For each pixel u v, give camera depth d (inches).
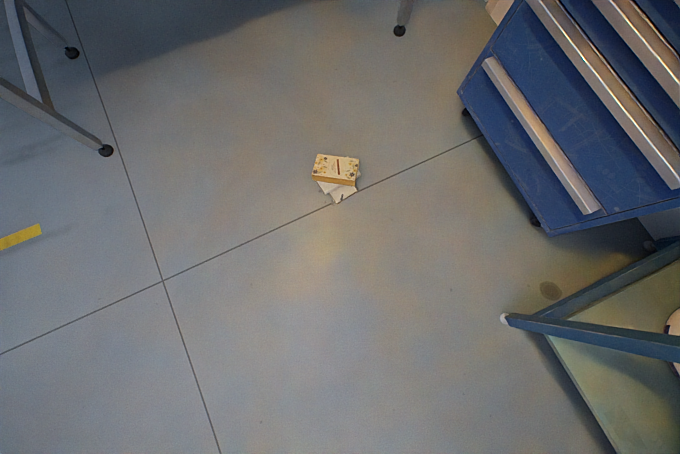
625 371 33.54
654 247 43.48
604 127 27.67
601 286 36.27
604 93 25.42
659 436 32.11
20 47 39.30
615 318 34.78
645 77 23.54
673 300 35.19
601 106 27.17
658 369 33.57
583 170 31.20
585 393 33.07
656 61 21.60
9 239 44.95
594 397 32.98
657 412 32.63
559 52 28.54
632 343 23.73
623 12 22.27
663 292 35.39
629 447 31.92
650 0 21.34
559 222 36.87
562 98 30.05
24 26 40.99
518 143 37.53
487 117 40.59
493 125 40.18
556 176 34.46
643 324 34.62
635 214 28.45
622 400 32.91
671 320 34.16
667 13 20.76
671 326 33.77
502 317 41.60
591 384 33.27
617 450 32.16
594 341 27.27
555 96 30.62
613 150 27.80
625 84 25.02
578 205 32.05
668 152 23.76
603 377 33.42
